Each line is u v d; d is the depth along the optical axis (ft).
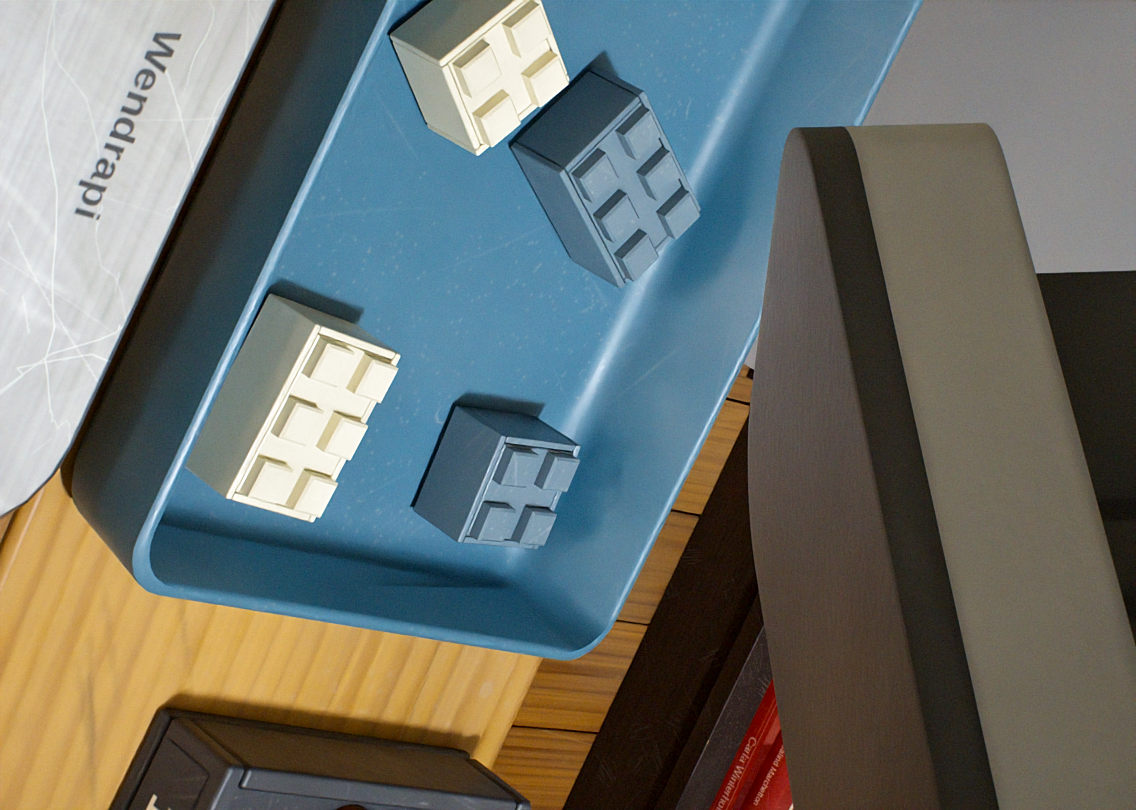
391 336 1.770
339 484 1.796
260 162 1.576
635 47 1.803
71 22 1.444
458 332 1.809
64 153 1.477
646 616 6.268
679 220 1.809
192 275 1.596
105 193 1.506
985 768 0.263
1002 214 0.312
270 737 1.829
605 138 1.745
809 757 0.332
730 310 1.874
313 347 1.656
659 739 6.220
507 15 1.645
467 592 1.877
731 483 6.193
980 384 0.295
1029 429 0.291
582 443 1.921
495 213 1.784
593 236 1.777
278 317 1.670
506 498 1.831
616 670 6.281
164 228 1.544
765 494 0.359
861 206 0.312
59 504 1.661
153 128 1.509
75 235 1.505
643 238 1.796
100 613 1.721
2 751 1.716
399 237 1.737
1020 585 0.277
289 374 1.654
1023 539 0.281
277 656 1.843
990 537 0.281
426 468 1.844
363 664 1.903
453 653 1.960
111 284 1.536
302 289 1.701
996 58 3.524
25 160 1.462
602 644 6.205
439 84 1.646
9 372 1.516
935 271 0.306
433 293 1.778
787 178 0.334
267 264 1.553
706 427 1.875
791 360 0.336
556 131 1.754
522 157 1.759
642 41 1.805
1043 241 3.438
